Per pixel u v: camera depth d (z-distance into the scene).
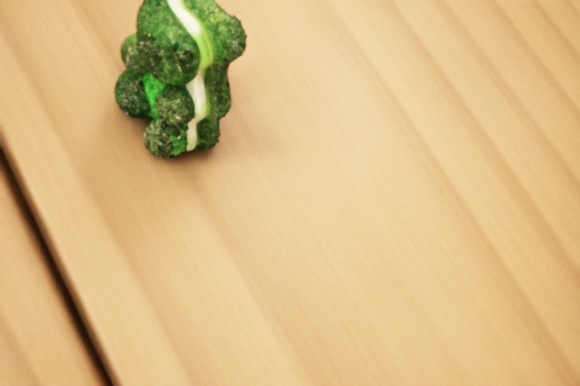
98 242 0.140
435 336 0.144
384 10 0.177
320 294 0.144
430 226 0.154
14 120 0.147
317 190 0.153
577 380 0.146
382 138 0.161
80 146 0.148
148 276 0.139
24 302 0.133
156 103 0.141
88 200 0.143
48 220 0.140
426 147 0.163
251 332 0.138
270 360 0.137
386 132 0.162
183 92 0.140
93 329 0.134
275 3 0.172
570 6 0.188
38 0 0.160
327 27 0.172
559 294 0.153
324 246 0.148
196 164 0.151
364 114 0.163
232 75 0.161
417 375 0.141
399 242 0.152
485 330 0.147
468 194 0.159
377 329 0.143
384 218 0.153
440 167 0.161
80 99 0.152
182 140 0.146
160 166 0.149
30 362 0.129
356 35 0.172
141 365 0.132
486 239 0.156
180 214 0.145
